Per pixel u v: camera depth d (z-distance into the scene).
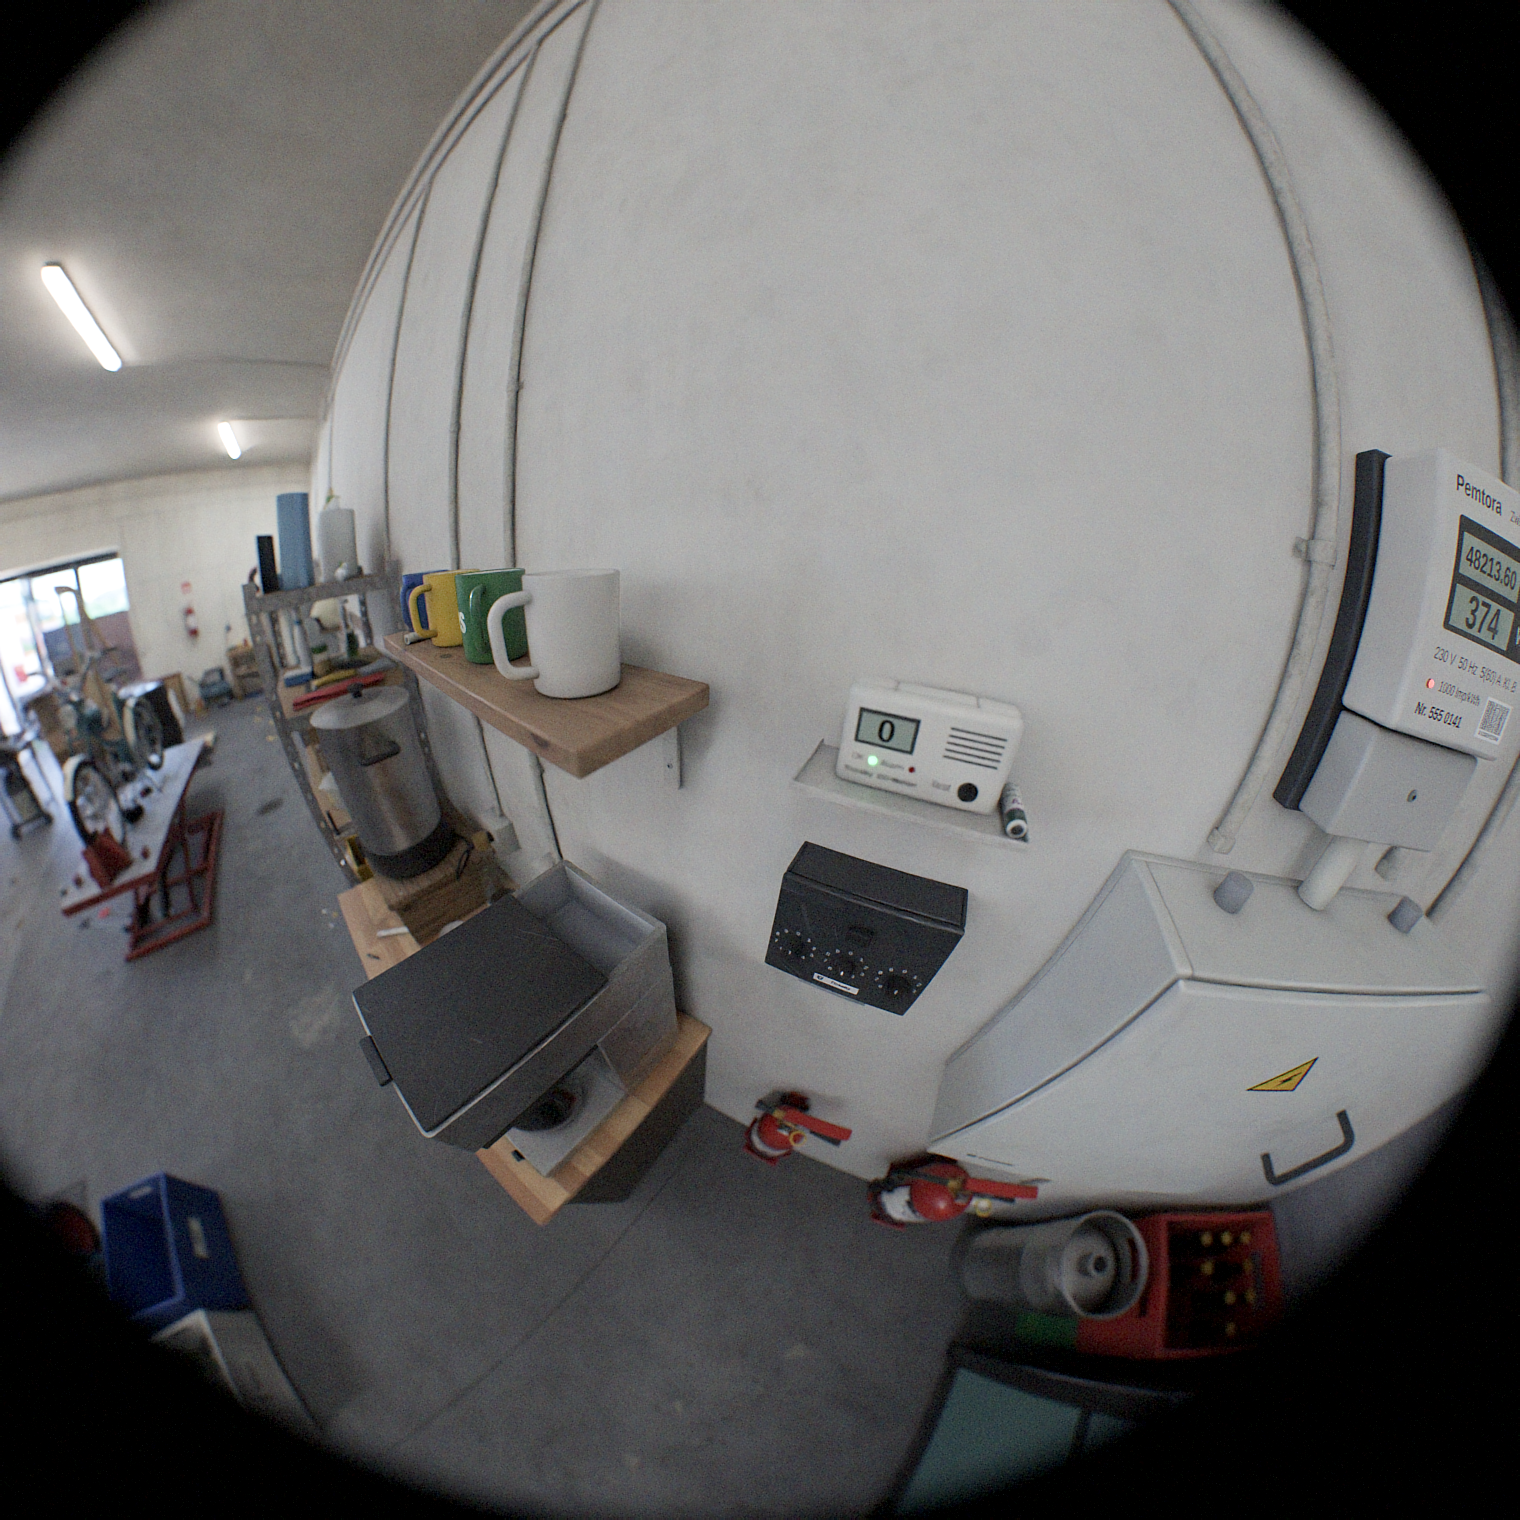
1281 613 0.089
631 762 0.466
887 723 0.235
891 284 0.185
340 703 0.601
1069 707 0.201
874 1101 0.404
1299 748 0.082
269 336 1.162
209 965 0.642
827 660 0.301
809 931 0.309
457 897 0.754
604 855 0.575
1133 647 0.166
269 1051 0.511
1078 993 0.159
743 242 0.225
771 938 0.339
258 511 3.440
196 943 0.683
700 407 0.300
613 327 0.322
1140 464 0.135
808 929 0.309
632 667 0.370
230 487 2.923
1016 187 0.100
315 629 2.596
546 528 0.452
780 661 0.324
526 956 0.343
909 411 0.215
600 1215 0.437
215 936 0.783
